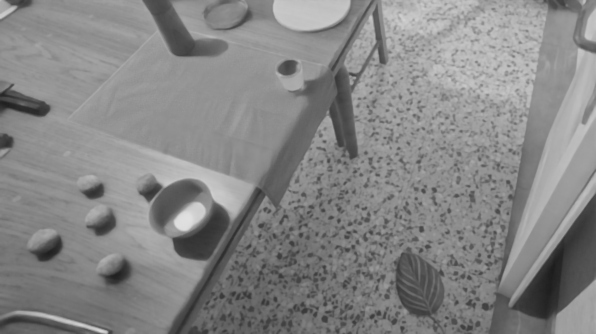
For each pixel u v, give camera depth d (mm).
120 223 710
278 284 1347
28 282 660
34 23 1021
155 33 995
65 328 616
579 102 1038
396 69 1908
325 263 1386
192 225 701
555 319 1205
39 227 710
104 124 835
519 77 1872
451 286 1339
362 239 1433
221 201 733
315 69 917
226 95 877
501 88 1834
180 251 681
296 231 1452
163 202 704
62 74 919
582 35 607
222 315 1292
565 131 1002
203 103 865
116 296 641
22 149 803
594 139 655
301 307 1305
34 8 1056
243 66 927
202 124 832
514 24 2087
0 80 872
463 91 1825
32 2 1070
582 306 1004
